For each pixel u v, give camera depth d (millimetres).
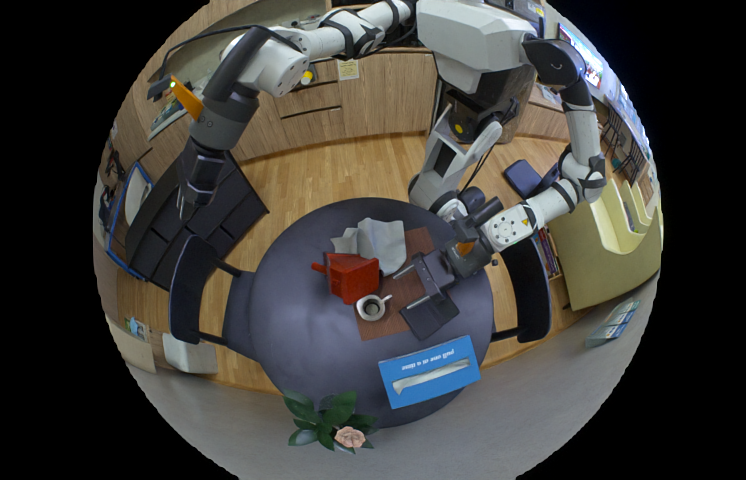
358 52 364
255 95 227
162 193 814
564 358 523
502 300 1282
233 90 195
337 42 301
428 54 1176
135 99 523
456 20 270
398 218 712
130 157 1019
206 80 1308
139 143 993
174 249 985
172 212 880
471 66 359
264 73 193
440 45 374
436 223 701
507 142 1937
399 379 461
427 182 812
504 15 215
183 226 989
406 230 693
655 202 816
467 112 546
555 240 1265
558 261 1368
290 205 1640
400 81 1376
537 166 1801
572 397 210
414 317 566
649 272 287
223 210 1234
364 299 544
